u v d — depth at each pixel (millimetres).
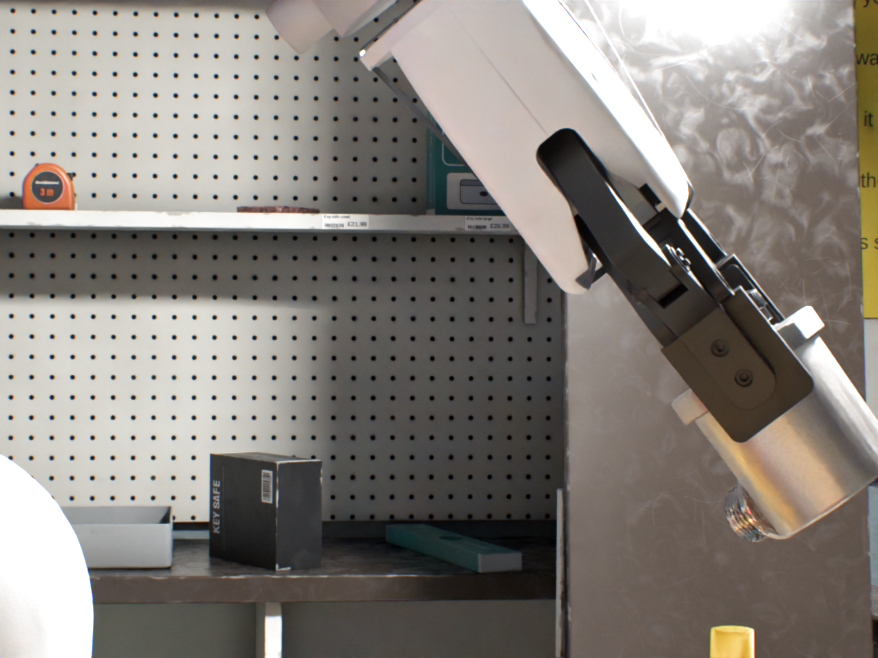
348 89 2630
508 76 636
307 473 2336
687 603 1996
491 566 2316
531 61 635
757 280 2038
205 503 2616
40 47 2581
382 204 2638
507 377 2662
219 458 2414
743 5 2066
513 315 2661
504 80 636
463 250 2652
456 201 2526
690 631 1994
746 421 660
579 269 644
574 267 643
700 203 2039
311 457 2632
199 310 2611
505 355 2661
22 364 2585
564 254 642
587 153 638
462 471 2657
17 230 2581
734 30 2062
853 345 2043
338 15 666
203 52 2606
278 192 2621
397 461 2646
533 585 2318
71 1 2585
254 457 2377
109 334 2598
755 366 650
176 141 2604
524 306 2658
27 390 2586
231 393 2618
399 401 2645
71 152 2588
